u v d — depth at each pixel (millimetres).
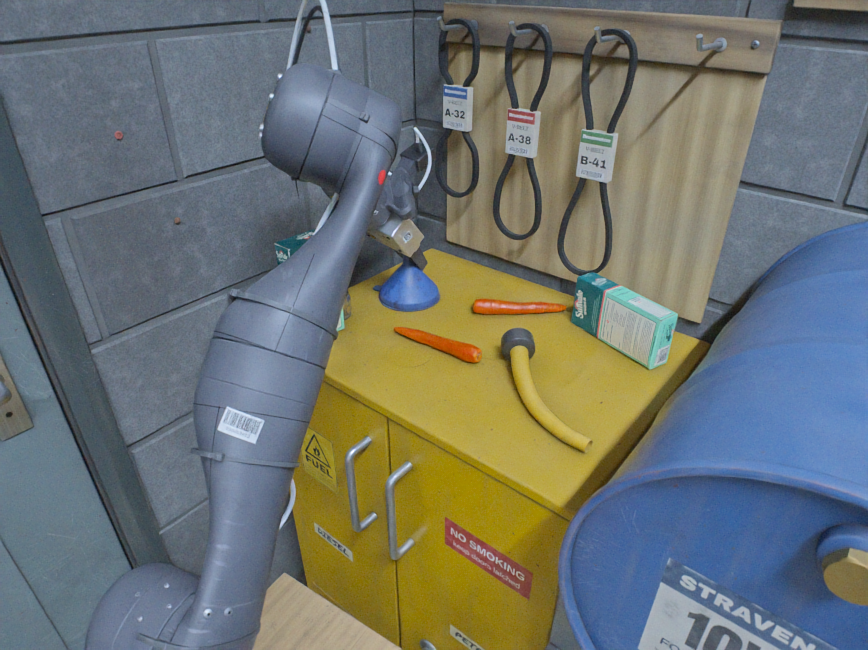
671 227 950
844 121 752
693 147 877
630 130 928
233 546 407
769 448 392
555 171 1044
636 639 525
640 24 843
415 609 1041
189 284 939
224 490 408
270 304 430
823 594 385
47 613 934
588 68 877
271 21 897
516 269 1204
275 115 447
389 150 476
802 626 406
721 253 925
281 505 447
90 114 742
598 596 534
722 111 832
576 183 1027
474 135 1122
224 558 402
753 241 887
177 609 407
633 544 479
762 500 386
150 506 1031
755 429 417
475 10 1001
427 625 1037
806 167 801
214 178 912
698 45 725
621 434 780
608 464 732
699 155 877
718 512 413
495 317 1041
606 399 844
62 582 937
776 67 776
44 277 751
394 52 1106
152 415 967
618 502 471
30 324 770
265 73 914
